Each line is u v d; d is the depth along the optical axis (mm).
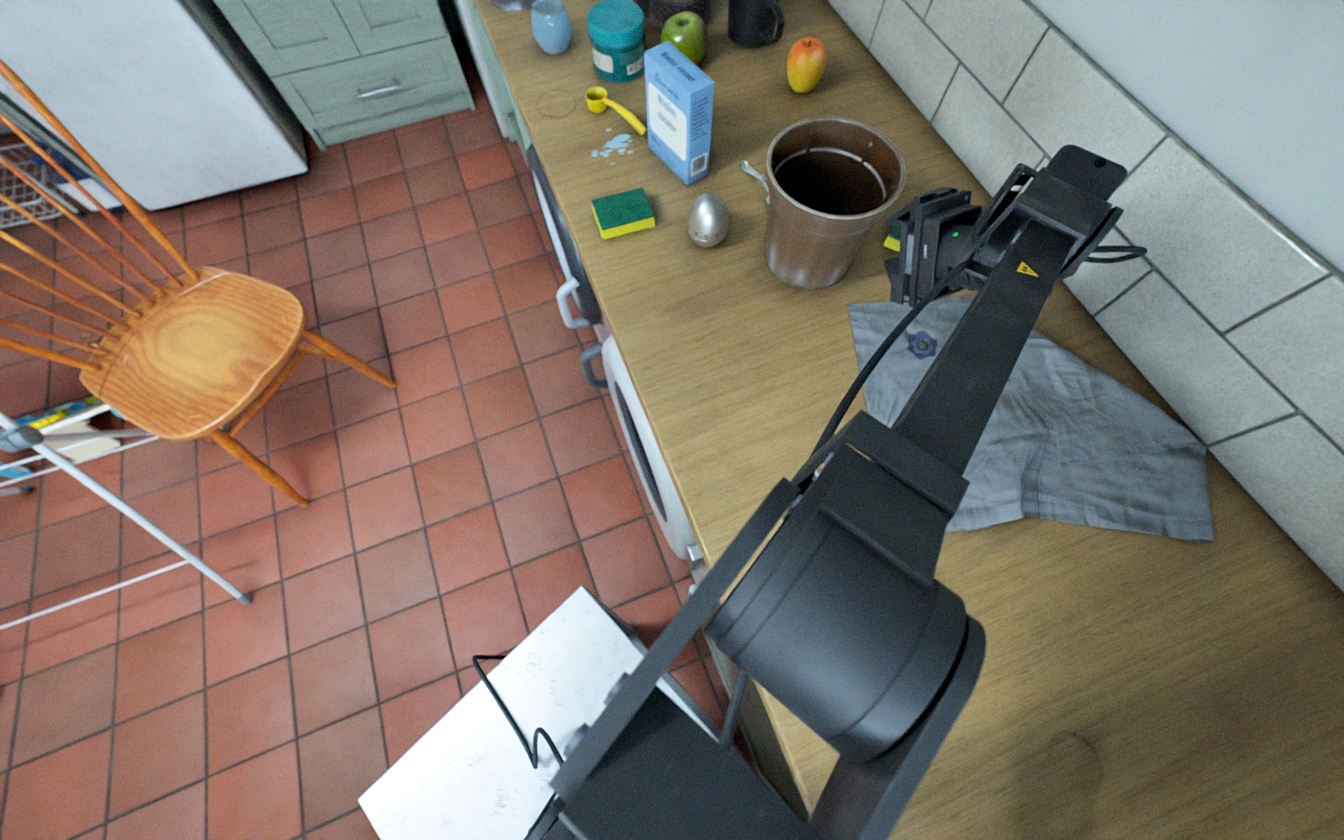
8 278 1901
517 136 1991
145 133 1763
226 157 1897
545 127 890
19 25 1488
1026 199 372
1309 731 542
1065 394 680
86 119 1688
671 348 721
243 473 1613
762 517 181
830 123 668
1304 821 515
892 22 882
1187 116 574
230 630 1440
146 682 1395
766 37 935
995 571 602
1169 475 637
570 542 1521
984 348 284
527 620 1440
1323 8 476
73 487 1603
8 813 1299
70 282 1894
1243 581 596
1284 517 609
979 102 781
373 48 1889
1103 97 630
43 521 1565
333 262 1920
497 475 1601
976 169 824
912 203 565
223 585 1396
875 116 891
